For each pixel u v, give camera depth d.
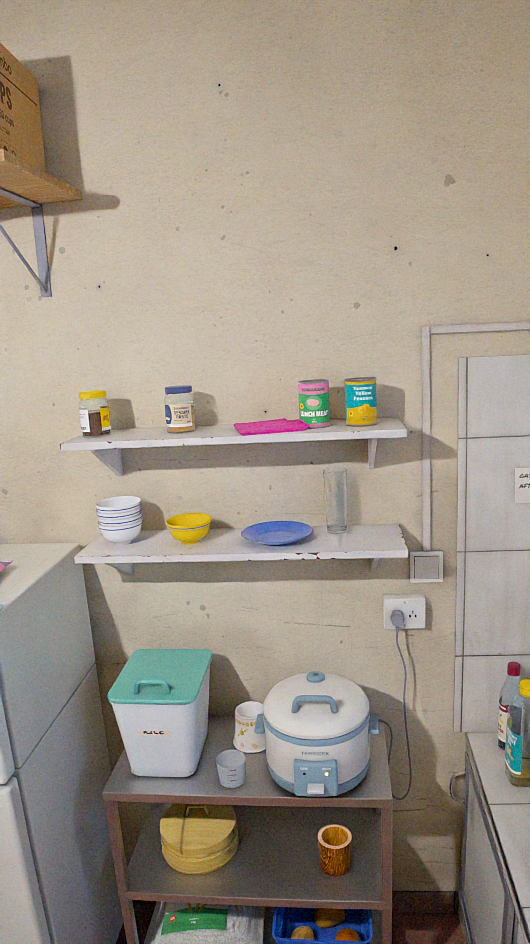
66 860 1.563
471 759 1.719
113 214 1.580
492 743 1.736
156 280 1.607
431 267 1.536
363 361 1.602
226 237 1.567
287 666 1.809
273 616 1.779
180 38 1.473
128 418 1.694
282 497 1.701
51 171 1.571
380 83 1.454
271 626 1.787
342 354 1.603
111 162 1.553
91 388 1.685
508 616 1.705
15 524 1.795
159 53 1.485
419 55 1.432
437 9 1.406
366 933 1.745
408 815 1.883
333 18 1.432
